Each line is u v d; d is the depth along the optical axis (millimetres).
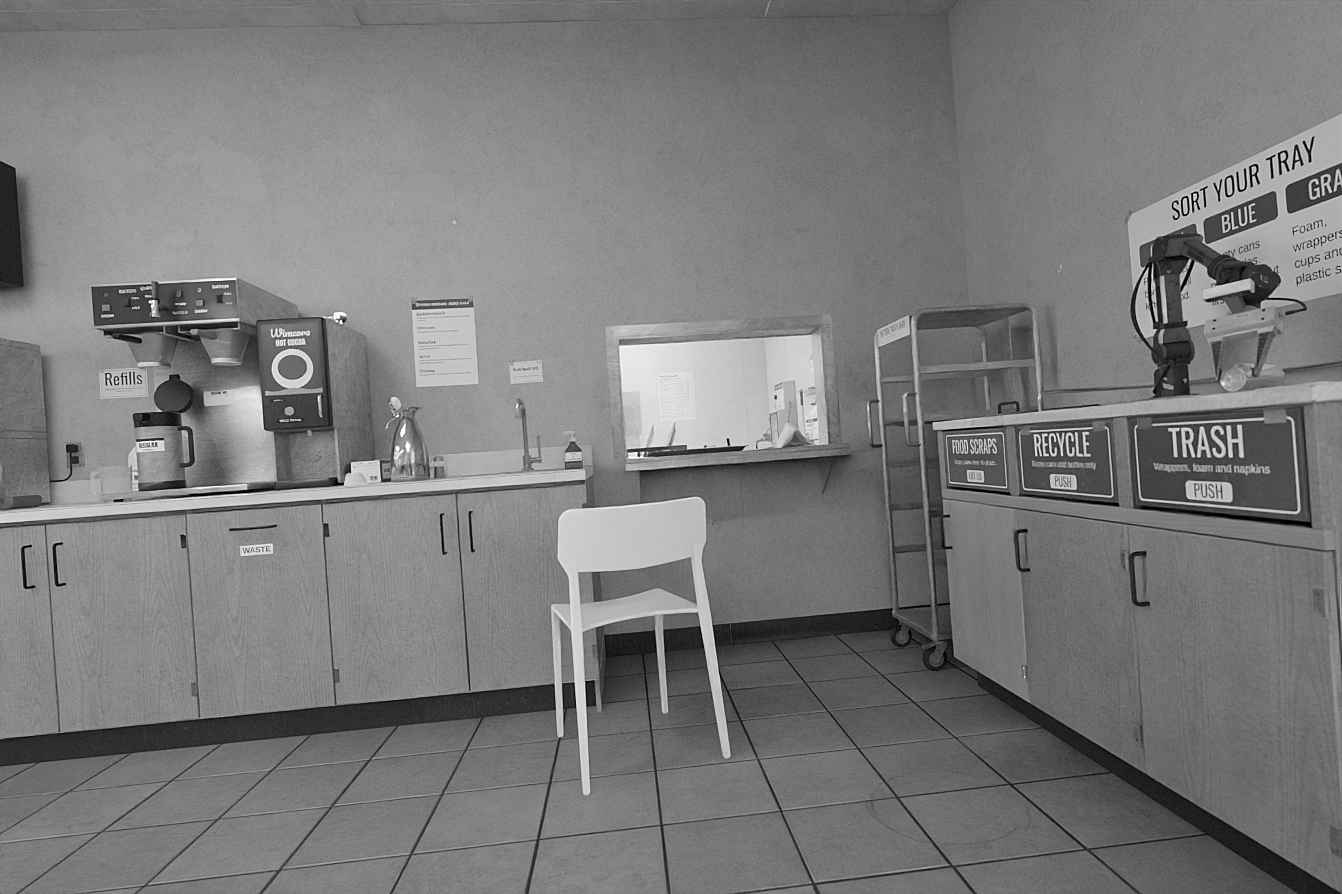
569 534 2045
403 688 2544
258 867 1734
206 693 2486
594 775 2101
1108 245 2503
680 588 3370
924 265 3487
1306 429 1208
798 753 2152
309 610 2518
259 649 2502
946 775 1949
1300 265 1812
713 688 2169
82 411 3147
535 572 2587
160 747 2548
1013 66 2993
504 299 3310
